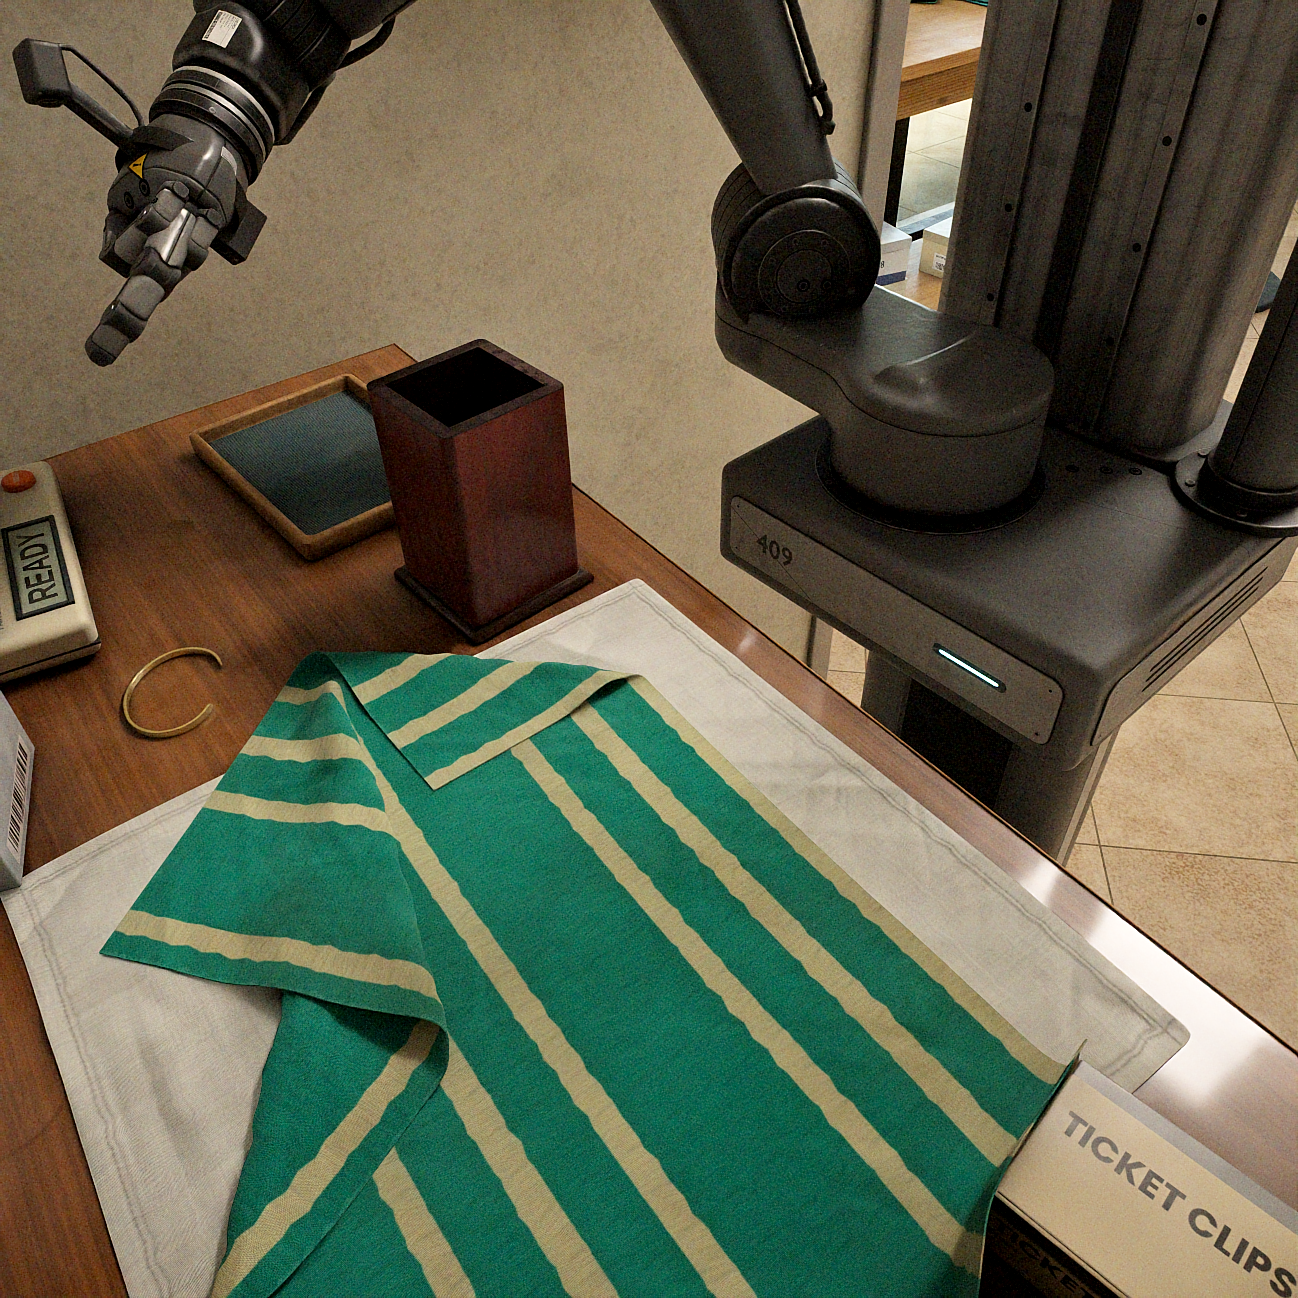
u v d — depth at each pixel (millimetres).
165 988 439
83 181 731
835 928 449
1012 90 663
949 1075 401
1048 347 723
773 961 438
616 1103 397
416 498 567
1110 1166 343
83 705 563
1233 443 644
